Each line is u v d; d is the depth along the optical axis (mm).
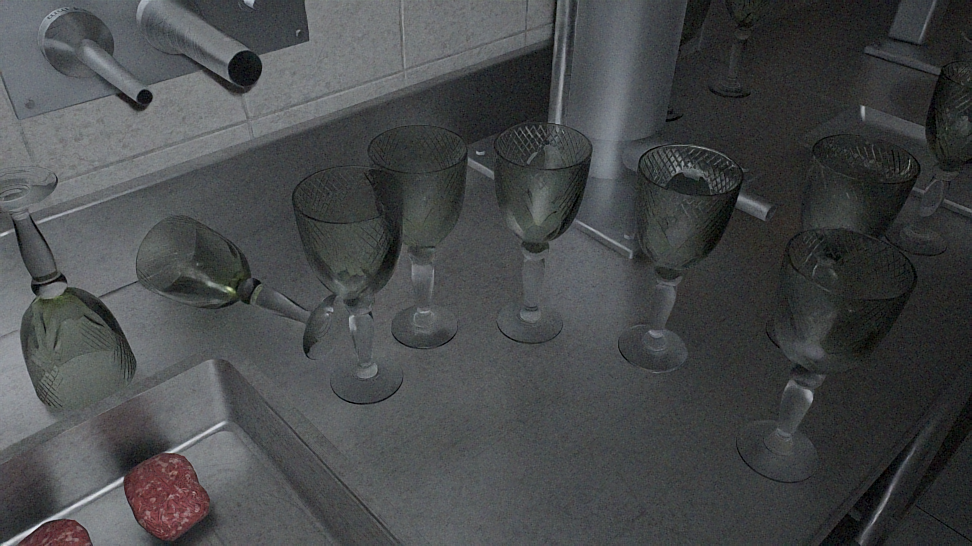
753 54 1273
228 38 612
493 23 962
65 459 548
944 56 1242
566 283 786
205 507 552
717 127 1065
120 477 584
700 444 624
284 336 716
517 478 594
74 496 565
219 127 776
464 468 601
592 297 769
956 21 1410
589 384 675
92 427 553
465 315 744
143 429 583
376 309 748
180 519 540
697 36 1271
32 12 615
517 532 557
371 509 494
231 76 625
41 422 630
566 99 842
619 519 567
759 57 1263
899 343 724
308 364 688
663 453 616
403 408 649
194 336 714
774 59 1258
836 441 629
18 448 528
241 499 574
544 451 615
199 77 737
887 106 1126
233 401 618
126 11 661
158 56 697
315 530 554
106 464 572
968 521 1630
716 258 825
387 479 591
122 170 729
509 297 767
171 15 650
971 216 886
